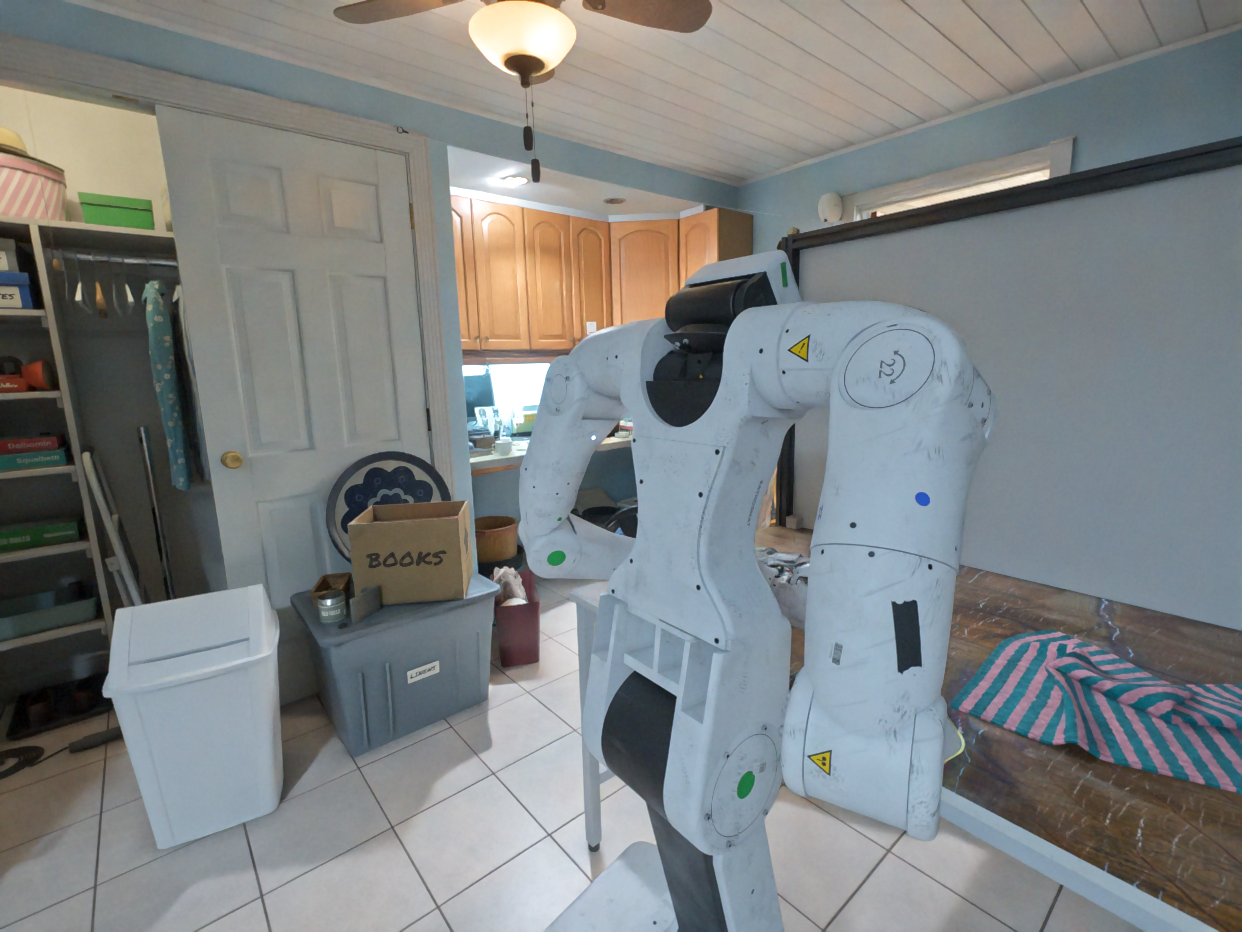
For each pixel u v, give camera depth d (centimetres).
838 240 158.6
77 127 217.2
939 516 36.3
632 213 341.2
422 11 154.9
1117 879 58.8
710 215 320.9
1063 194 118.4
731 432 55.8
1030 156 232.4
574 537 88.0
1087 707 86.1
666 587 62.5
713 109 240.5
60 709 215.6
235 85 183.2
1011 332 132.0
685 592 60.2
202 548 257.7
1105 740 79.0
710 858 65.6
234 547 197.4
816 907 130.5
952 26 184.3
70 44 158.7
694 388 60.0
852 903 131.2
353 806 164.5
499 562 270.2
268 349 197.5
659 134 265.6
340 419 214.7
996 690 91.4
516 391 352.1
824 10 173.9
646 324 67.2
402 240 221.8
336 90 201.6
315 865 145.2
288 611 210.9
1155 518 116.7
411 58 194.6
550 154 259.1
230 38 179.5
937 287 143.1
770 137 272.8
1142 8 177.4
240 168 187.2
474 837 152.5
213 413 189.3
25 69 153.2
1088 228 119.1
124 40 165.5
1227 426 107.1
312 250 202.4
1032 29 187.2
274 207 194.1
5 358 191.3
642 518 65.5
